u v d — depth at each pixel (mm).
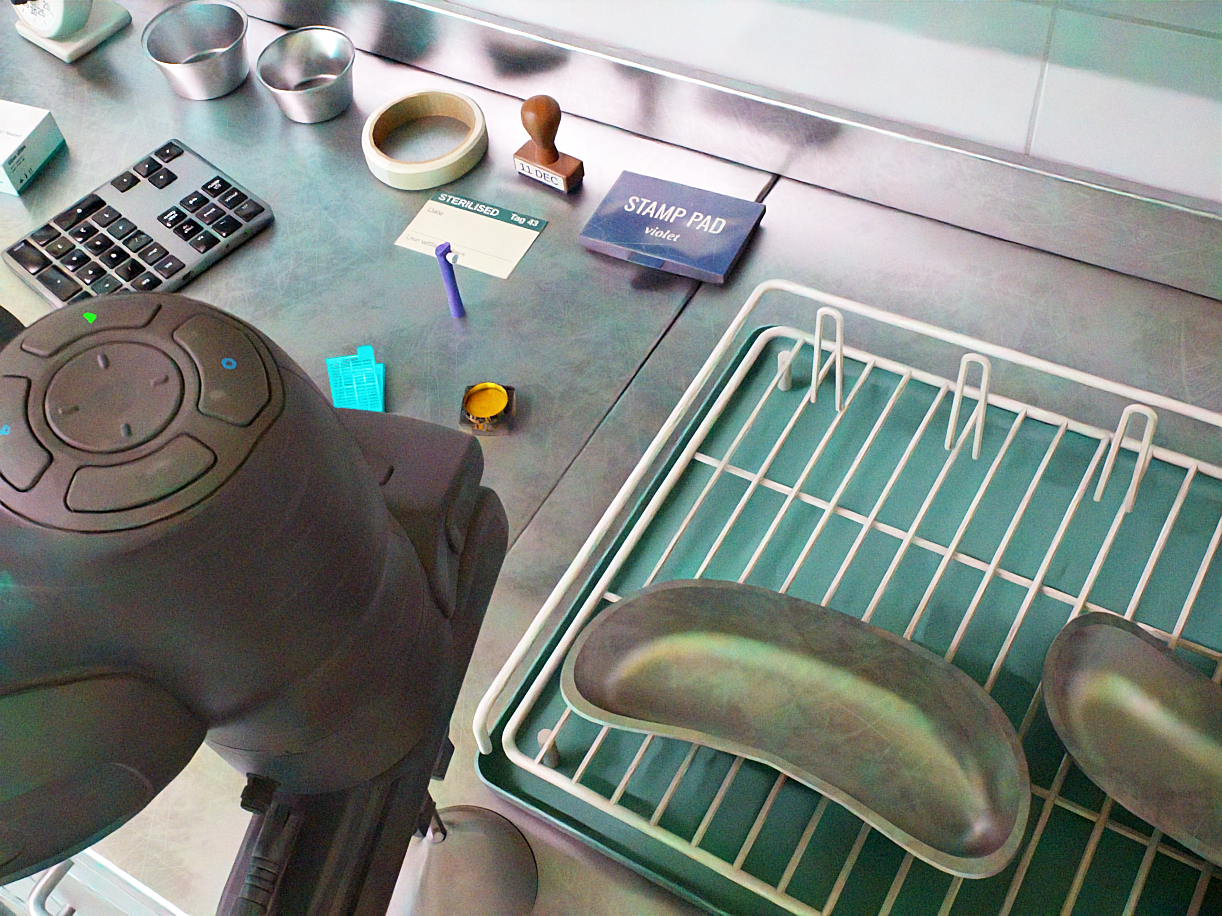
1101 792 663
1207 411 701
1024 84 807
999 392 808
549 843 688
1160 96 768
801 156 915
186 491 326
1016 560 740
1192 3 722
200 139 1058
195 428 332
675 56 937
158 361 343
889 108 871
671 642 700
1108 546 702
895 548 755
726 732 670
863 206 911
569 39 966
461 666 569
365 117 1044
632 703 687
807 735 664
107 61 1135
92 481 325
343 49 1052
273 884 467
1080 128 808
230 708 397
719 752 701
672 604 690
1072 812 659
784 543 767
